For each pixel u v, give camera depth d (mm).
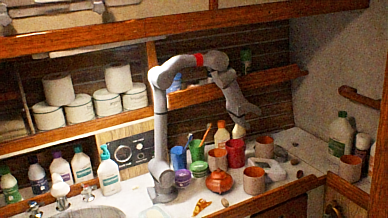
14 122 1387
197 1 1170
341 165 1415
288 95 1869
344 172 1410
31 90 1510
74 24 1080
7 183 1386
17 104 1505
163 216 1311
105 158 1402
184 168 1565
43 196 1412
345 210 1430
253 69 1793
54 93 1390
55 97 1396
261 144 1581
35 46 1058
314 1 1285
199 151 1578
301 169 1530
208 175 1463
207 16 1194
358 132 1540
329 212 1474
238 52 1741
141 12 1134
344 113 1470
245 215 1324
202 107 1754
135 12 1127
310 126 1796
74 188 1458
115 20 1117
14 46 1039
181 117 1735
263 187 1387
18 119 1411
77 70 1554
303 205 1454
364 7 1352
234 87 1405
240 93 1433
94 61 1559
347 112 1567
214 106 1770
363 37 1409
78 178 1501
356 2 1335
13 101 1498
